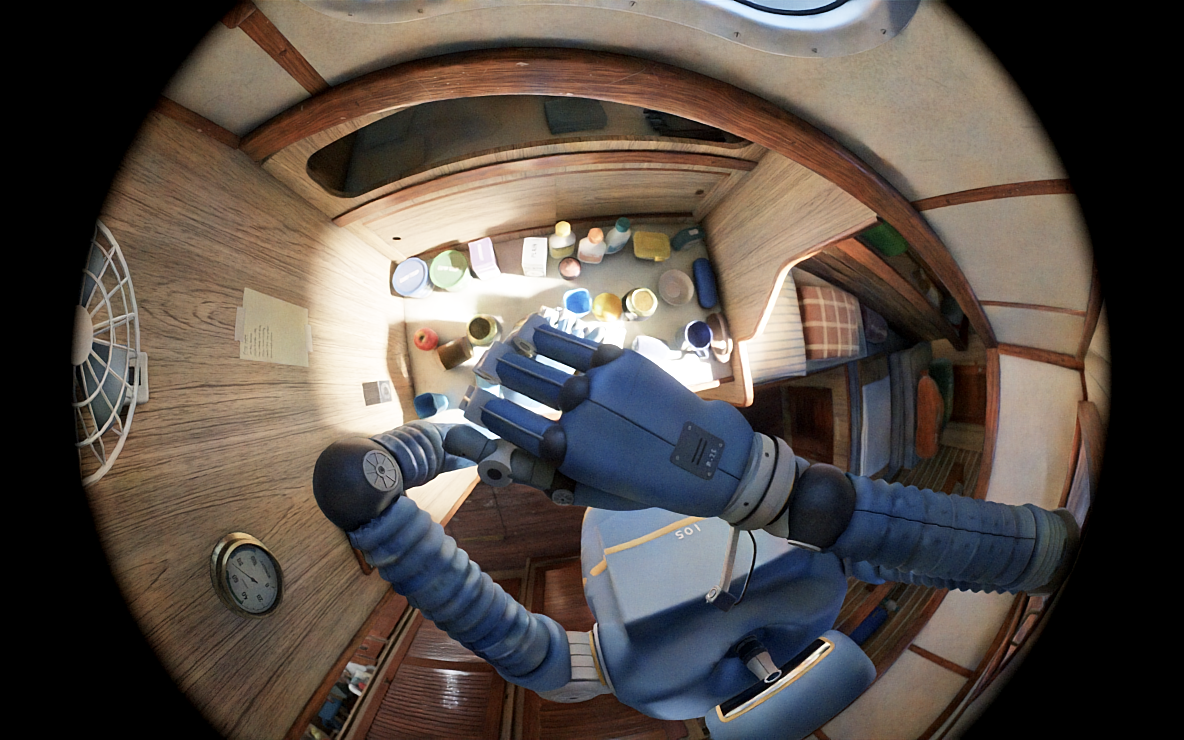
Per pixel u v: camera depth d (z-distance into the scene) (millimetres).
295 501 260
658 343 763
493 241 754
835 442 1324
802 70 116
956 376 933
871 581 268
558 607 1138
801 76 123
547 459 189
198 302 121
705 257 838
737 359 814
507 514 1623
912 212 210
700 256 836
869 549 142
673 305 827
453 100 440
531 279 784
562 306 794
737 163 494
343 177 409
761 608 310
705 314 838
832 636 178
